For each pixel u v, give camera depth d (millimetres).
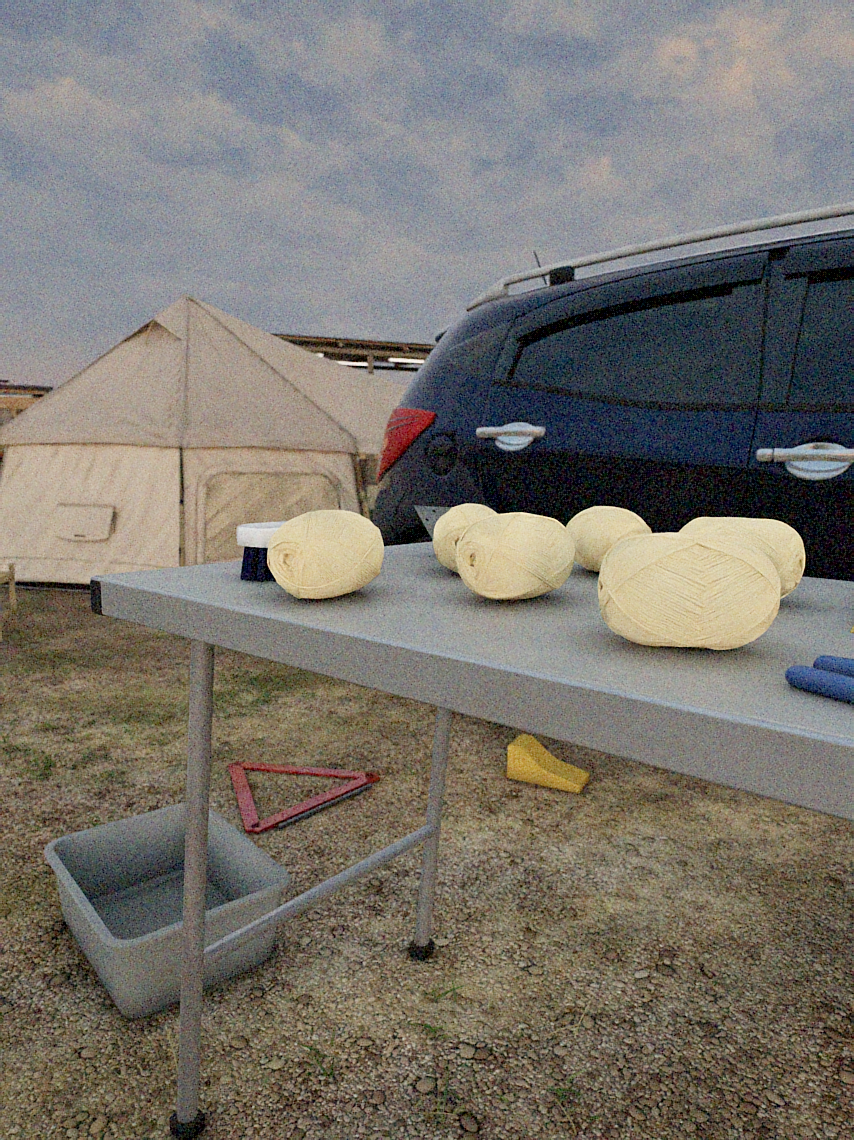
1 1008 1182
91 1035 1130
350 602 705
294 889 1530
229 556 5076
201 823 880
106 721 2493
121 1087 1037
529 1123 993
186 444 4886
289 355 6058
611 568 536
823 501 1872
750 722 395
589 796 1994
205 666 842
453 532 866
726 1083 1065
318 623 611
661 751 427
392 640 558
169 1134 966
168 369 5361
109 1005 1193
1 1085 1037
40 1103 1009
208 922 1206
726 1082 1067
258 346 5992
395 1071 1074
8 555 5140
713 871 1631
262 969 1285
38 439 5112
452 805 1924
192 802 872
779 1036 1156
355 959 1316
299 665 622
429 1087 1048
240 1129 976
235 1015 1177
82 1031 1138
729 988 1262
